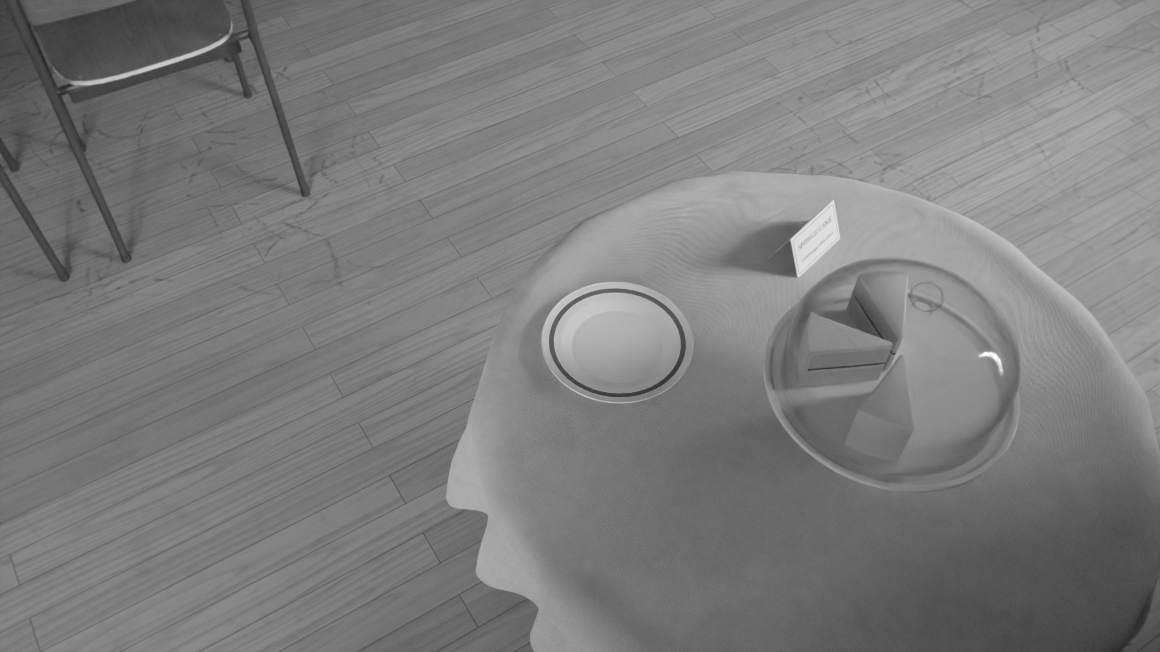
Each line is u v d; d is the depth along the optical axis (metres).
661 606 1.138
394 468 2.090
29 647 1.851
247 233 2.487
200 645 1.857
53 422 2.147
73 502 2.032
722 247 1.474
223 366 2.241
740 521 1.205
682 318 1.368
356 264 2.430
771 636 1.119
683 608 1.137
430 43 2.958
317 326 2.313
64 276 2.375
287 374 2.231
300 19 3.020
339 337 2.295
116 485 2.057
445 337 2.299
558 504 1.214
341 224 2.510
